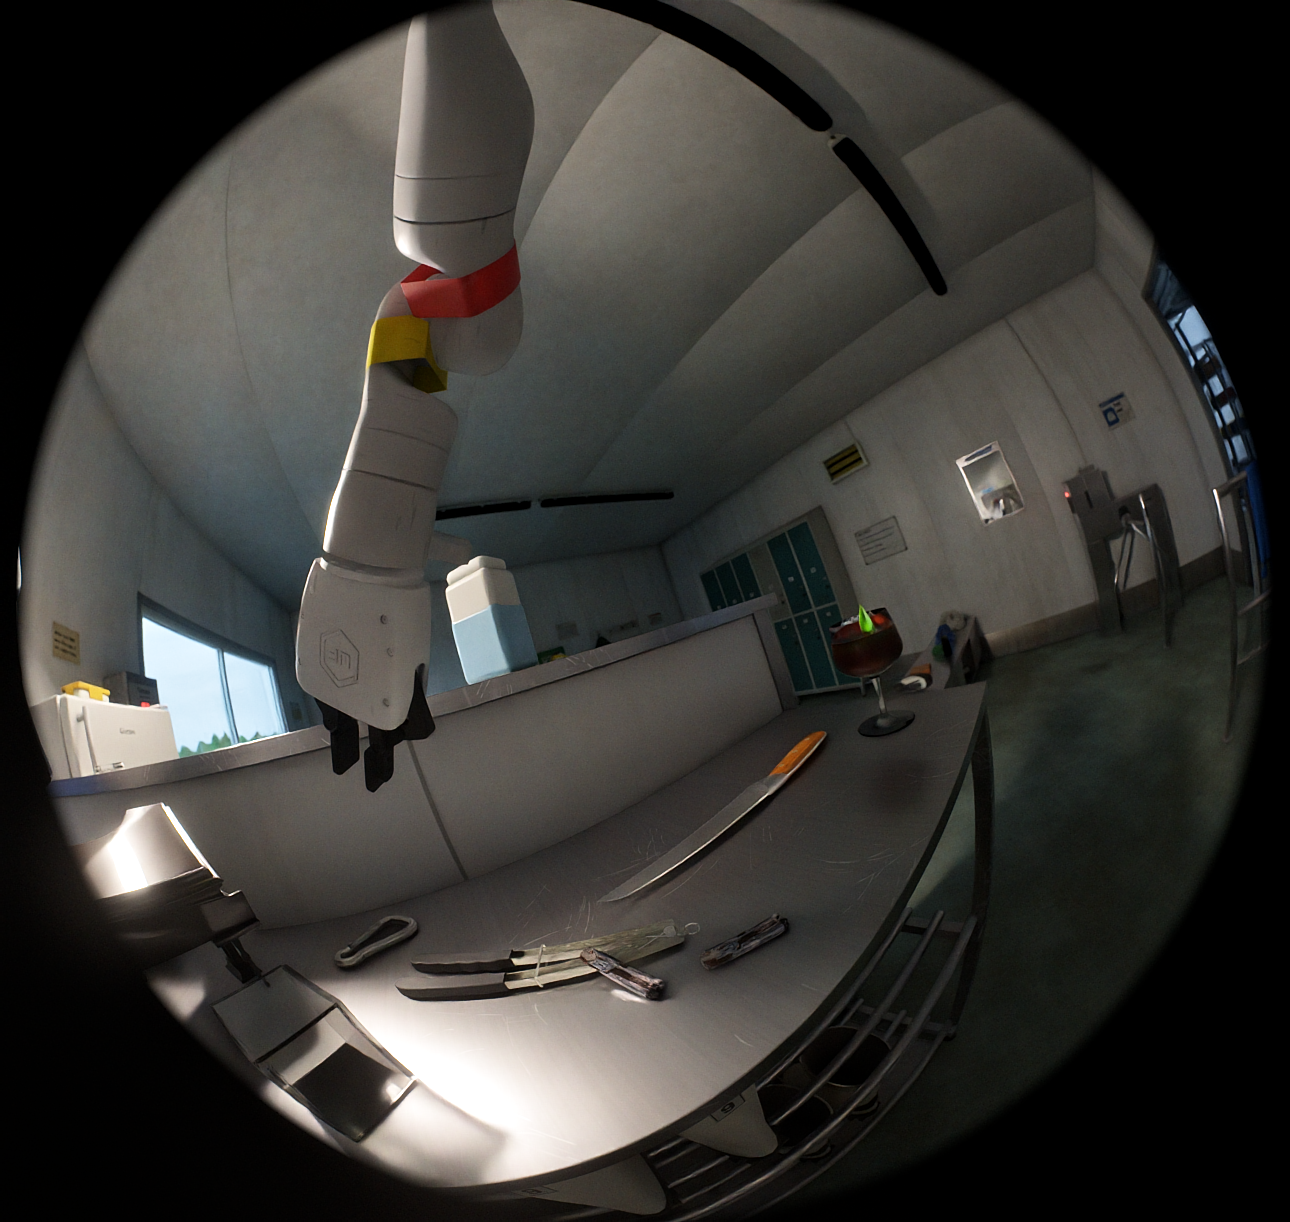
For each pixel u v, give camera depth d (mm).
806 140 596
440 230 106
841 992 111
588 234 1019
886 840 214
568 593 5224
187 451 819
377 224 610
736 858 277
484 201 101
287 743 266
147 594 714
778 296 1584
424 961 174
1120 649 1173
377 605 191
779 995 119
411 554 204
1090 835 496
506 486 2838
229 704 1470
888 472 3118
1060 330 1228
